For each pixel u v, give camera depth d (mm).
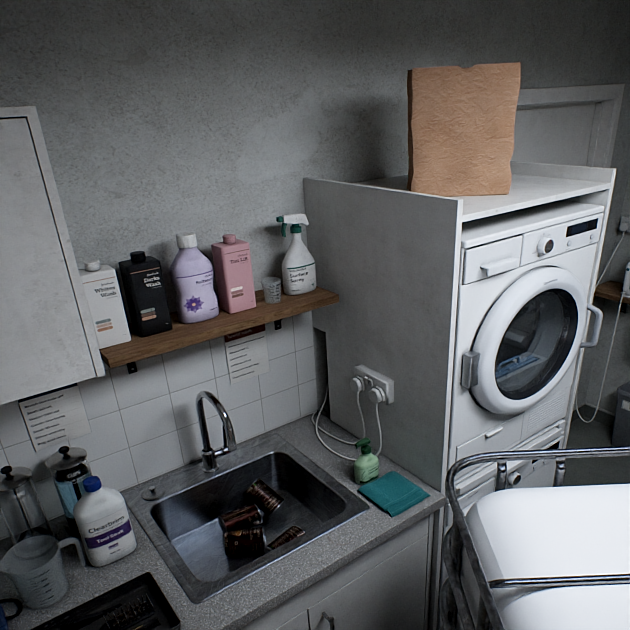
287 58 1546
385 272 1534
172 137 1437
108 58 1291
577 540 1155
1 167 999
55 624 1256
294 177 1689
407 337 1545
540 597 1043
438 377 1495
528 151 2412
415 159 1470
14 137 995
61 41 1227
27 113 995
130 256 1379
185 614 1287
